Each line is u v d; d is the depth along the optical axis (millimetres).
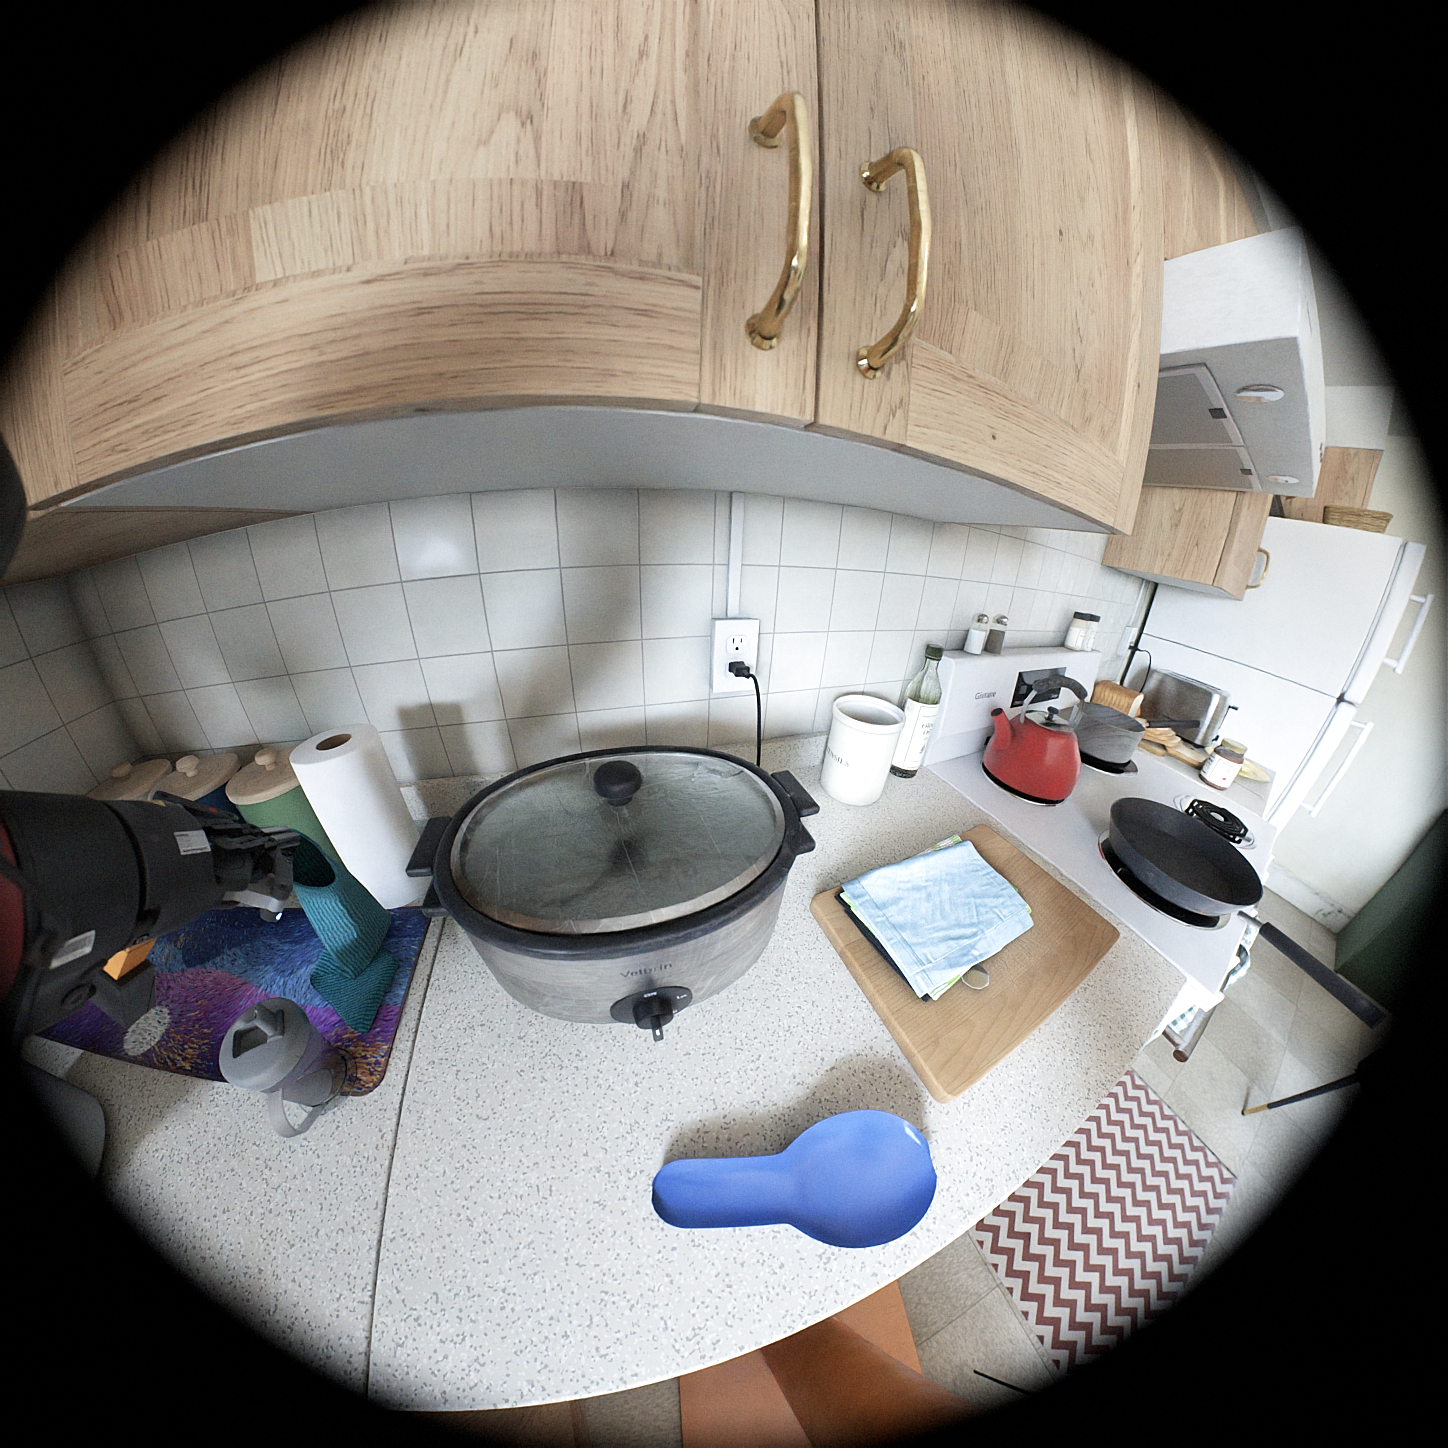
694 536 491
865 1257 125
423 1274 99
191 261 60
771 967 353
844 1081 244
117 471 83
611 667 537
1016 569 685
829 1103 228
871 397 183
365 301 101
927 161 120
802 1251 134
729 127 98
